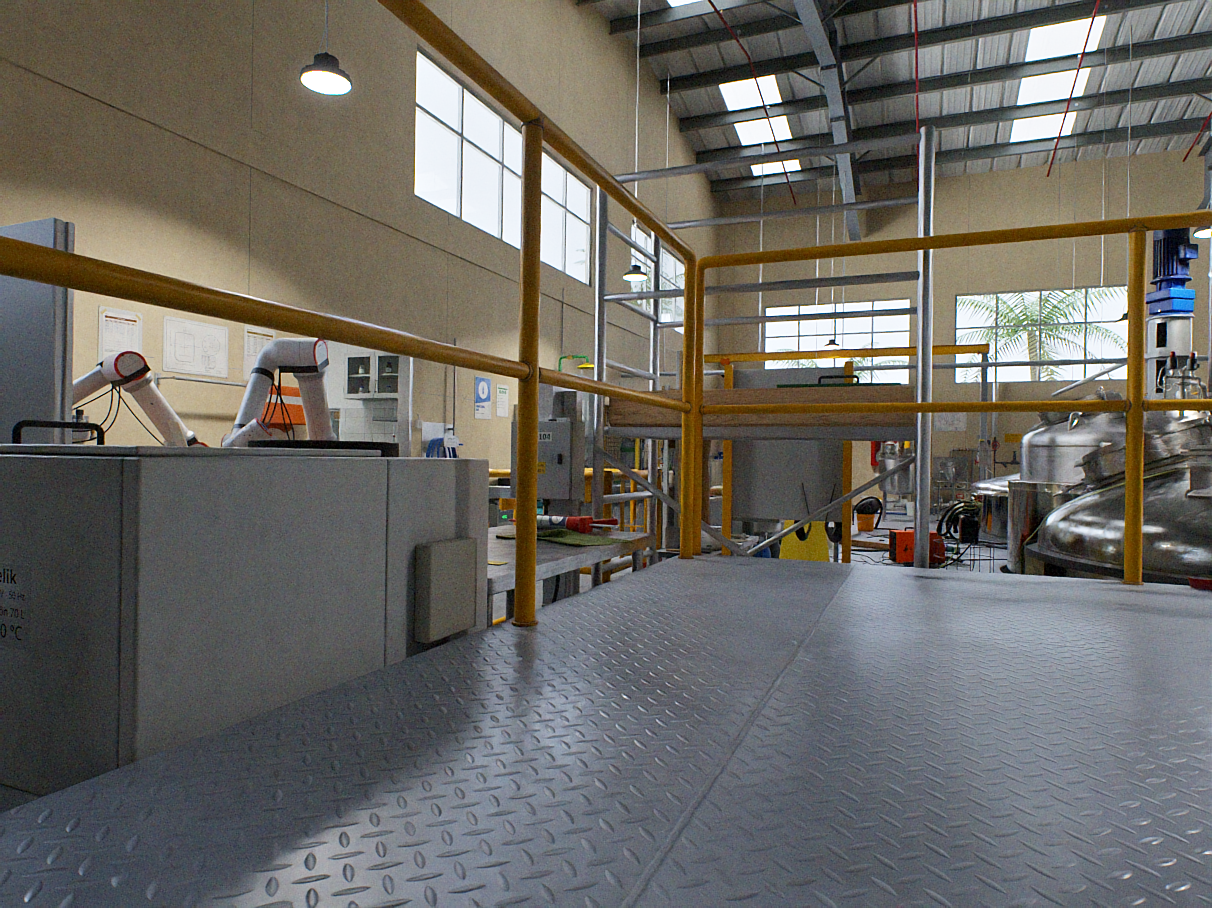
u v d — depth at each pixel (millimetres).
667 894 609
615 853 670
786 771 851
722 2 10377
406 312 6830
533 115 1542
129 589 917
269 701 1101
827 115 13726
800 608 1780
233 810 740
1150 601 1938
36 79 3980
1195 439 3473
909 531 7925
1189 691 1174
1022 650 1414
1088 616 1737
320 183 5815
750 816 743
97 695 939
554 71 9449
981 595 1988
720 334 17037
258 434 2518
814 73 12565
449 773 833
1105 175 14204
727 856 668
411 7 1175
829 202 16139
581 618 1635
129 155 4448
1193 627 1637
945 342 15246
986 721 1025
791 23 11126
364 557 1283
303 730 954
